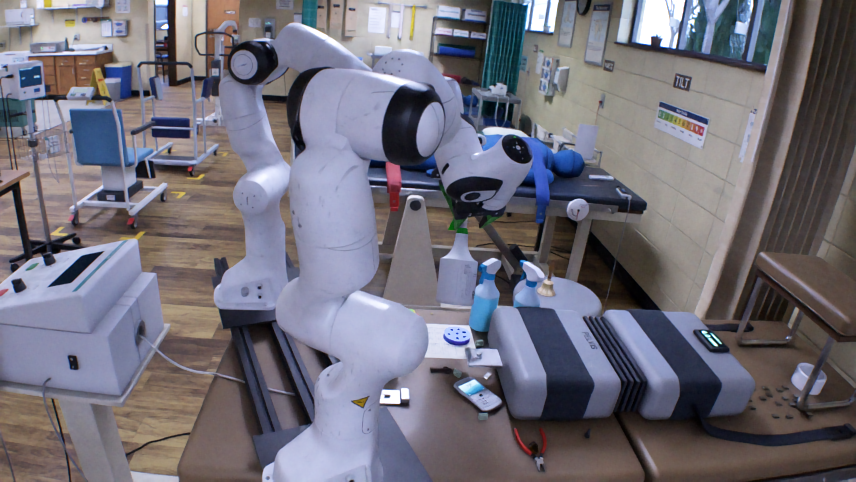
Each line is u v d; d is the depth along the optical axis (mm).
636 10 3792
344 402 802
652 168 3352
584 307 2184
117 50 8520
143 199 3841
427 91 609
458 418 1181
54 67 7957
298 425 1104
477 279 3522
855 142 1594
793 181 1631
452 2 8698
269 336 1394
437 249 3665
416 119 592
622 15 3830
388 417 1095
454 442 1109
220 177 4953
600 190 2929
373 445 885
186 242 3574
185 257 3367
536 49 6064
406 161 625
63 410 1230
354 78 624
